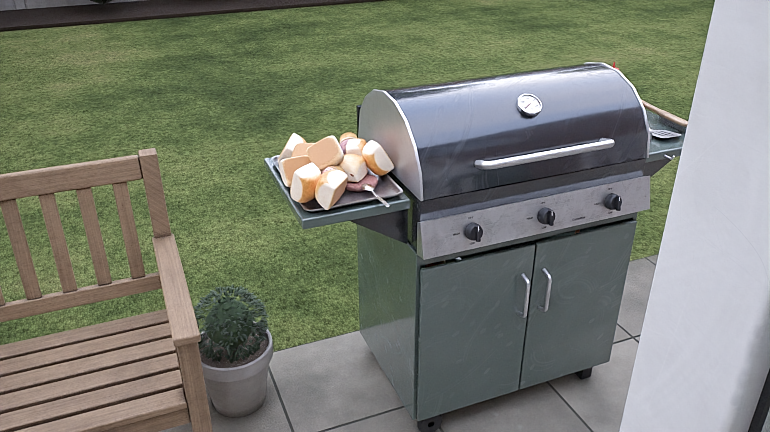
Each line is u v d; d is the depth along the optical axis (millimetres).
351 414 2247
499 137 1799
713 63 373
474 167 1771
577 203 1920
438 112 1783
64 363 1844
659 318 449
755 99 345
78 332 1964
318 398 2313
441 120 1769
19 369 1825
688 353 422
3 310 1916
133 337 1943
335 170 1691
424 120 1756
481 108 1820
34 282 1928
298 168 1774
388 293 2095
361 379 2397
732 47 357
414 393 2050
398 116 1771
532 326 2098
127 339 1935
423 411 2077
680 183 412
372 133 1983
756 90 343
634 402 492
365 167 1831
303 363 2473
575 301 2124
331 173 1671
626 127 1937
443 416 2238
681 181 411
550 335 2150
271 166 1954
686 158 404
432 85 1905
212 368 2092
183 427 2197
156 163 1931
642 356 475
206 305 2093
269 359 2184
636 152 1964
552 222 1853
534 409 2265
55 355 1874
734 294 375
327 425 2204
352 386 2365
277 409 2268
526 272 1983
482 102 1838
